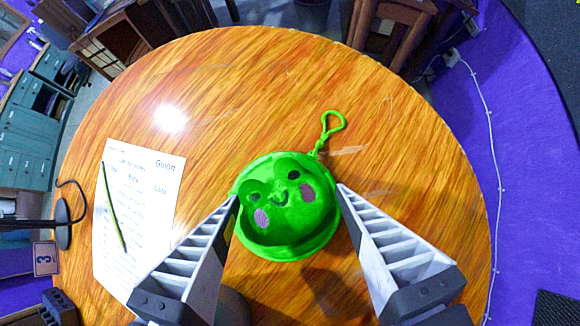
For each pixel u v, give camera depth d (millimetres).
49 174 1000
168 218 197
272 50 240
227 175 205
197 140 216
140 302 50
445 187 191
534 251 222
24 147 656
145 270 181
